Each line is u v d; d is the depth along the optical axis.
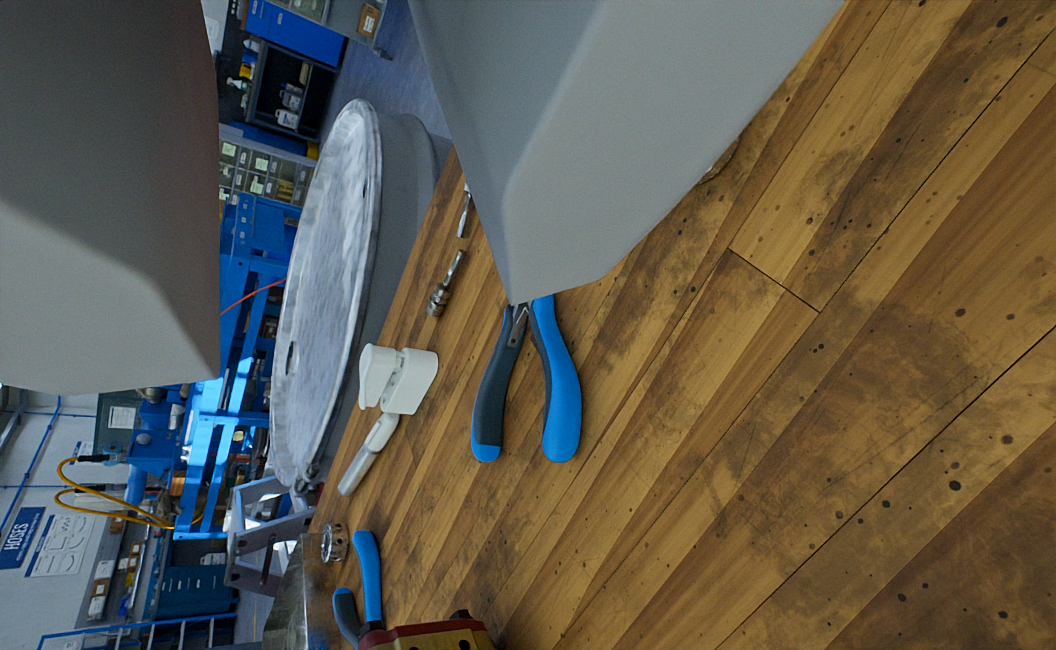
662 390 0.209
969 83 0.138
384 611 0.412
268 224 2.786
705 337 0.196
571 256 0.057
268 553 2.067
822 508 0.151
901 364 0.140
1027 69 0.129
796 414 0.162
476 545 0.311
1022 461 0.118
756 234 0.184
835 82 0.168
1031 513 0.116
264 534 2.049
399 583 0.396
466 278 0.380
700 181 0.205
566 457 0.241
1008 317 0.124
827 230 0.163
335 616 0.460
